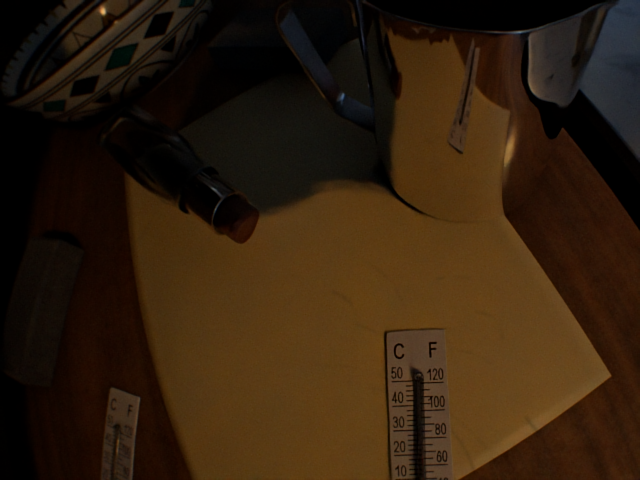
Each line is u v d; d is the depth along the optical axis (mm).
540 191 180
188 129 210
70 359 158
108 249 182
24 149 230
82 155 215
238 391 152
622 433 139
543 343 154
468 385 150
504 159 124
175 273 173
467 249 171
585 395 145
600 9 82
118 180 201
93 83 161
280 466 140
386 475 138
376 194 183
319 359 156
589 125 238
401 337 156
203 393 151
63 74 137
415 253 171
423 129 114
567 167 185
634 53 242
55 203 201
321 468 140
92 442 141
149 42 173
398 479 136
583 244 170
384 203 181
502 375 151
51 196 204
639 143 209
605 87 227
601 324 156
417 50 84
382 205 181
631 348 151
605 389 146
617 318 156
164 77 231
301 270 171
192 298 168
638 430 138
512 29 144
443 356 153
